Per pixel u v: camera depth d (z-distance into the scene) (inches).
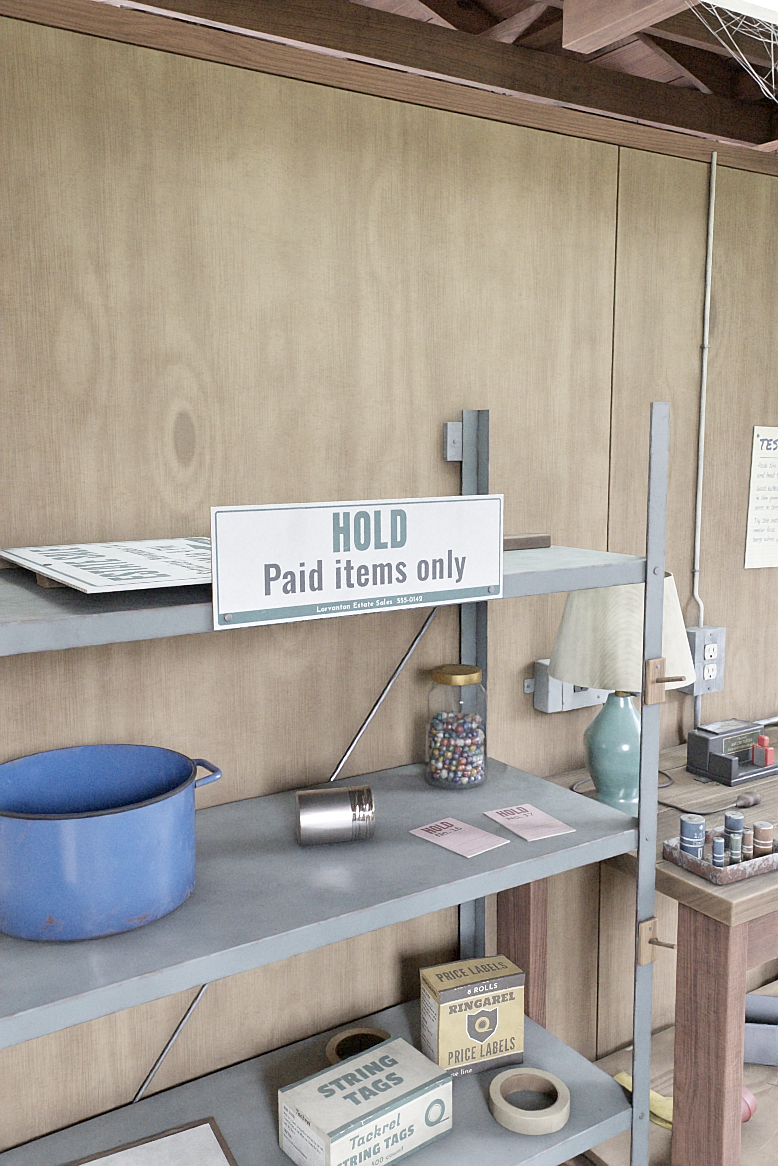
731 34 121.63
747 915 53.53
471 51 130.70
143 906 43.25
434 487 64.11
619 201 69.70
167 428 54.29
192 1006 58.54
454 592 45.67
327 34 119.74
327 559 41.92
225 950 41.63
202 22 112.74
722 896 53.41
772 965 89.27
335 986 64.38
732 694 82.28
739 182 75.82
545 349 67.70
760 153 76.43
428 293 62.22
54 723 52.84
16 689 51.61
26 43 48.54
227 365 55.71
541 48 164.93
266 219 55.99
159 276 53.14
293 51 55.59
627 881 78.03
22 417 50.27
